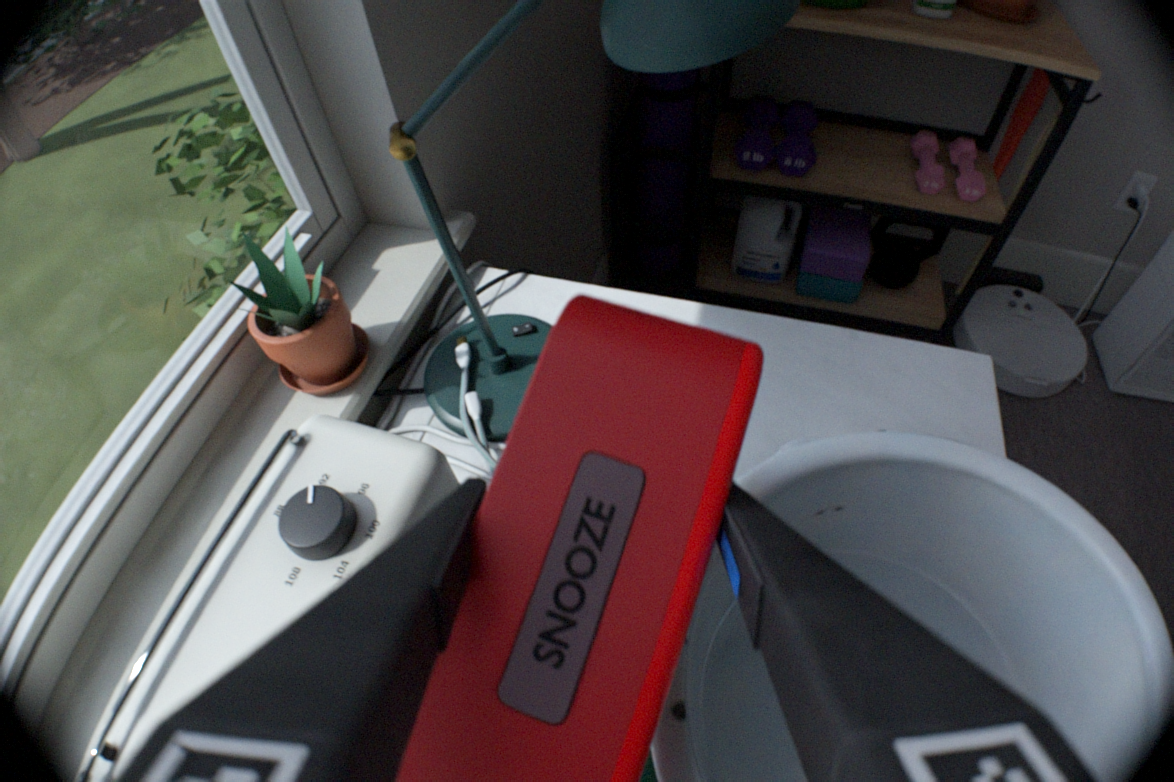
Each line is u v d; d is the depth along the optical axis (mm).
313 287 480
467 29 625
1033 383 1316
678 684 185
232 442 489
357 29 472
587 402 140
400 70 526
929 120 1315
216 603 303
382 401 591
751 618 109
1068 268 1477
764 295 1486
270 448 484
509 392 537
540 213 981
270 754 64
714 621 245
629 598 126
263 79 472
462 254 701
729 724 325
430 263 615
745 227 1401
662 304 621
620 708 119
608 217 1479
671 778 169
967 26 908
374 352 543
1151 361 1339
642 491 135
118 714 257
